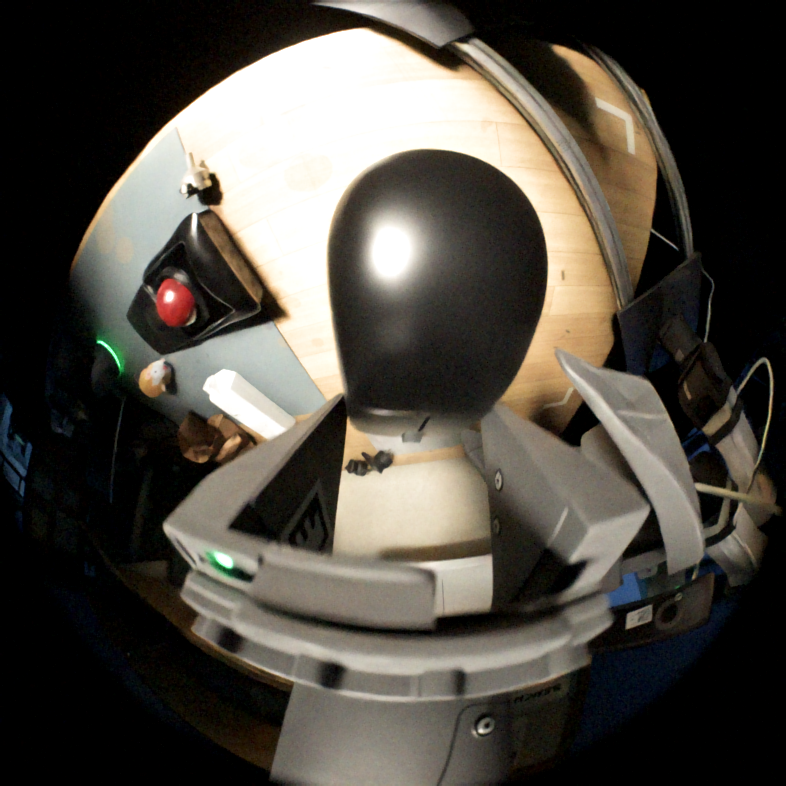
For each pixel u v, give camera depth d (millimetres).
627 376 87
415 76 68
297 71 51
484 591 379
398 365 56
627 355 266
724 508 57
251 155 108
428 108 94
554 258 195
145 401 343
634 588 63
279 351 283
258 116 80
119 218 91
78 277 103
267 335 262
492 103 82
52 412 297
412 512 522
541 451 59
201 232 123
